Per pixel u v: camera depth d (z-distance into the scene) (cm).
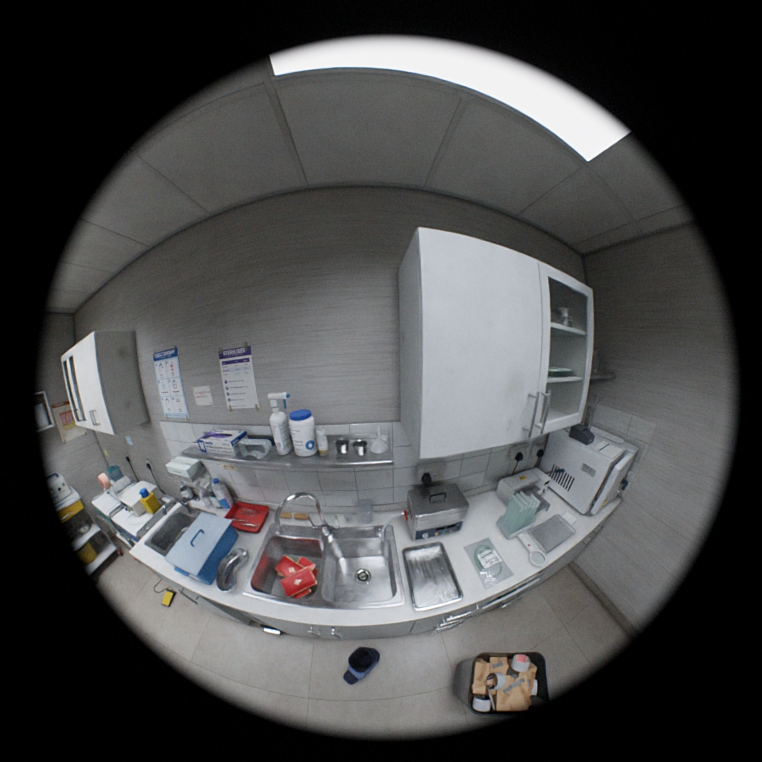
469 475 95.0
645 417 46.5
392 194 58.3
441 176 48.4
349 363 74.3
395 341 74.6
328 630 38.8
